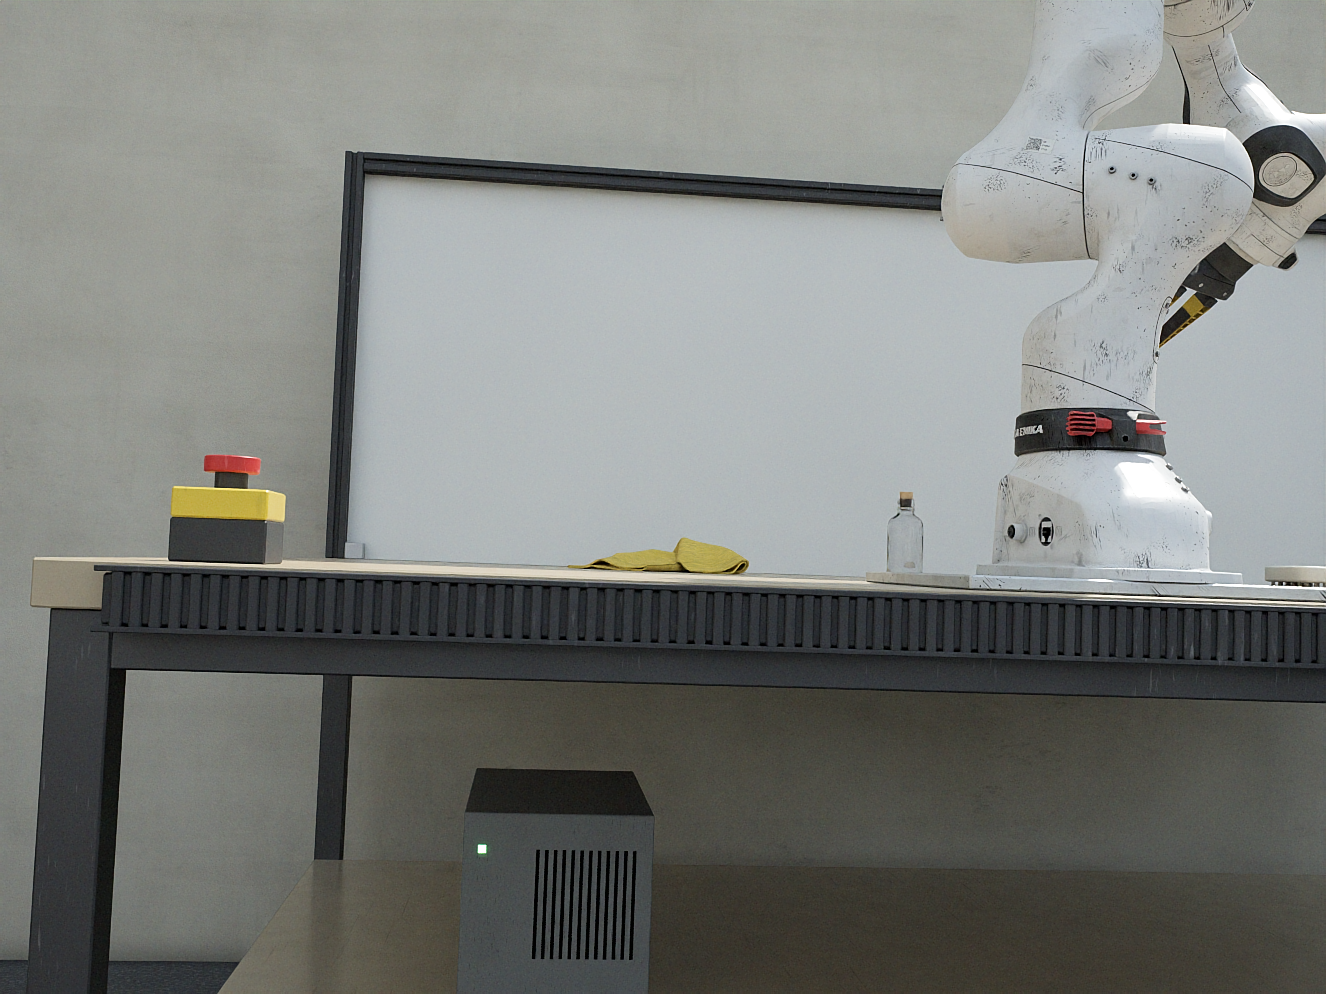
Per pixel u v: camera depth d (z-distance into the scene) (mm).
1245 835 2473
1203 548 1010
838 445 2267
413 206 2217
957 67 2503
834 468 2265
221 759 2322
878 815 2416
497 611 888
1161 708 2472
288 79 2394
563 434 2222
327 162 2392
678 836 2383
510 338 2222
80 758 895
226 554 946
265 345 2365
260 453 2355
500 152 2420
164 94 2373
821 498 2260
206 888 2308
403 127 2407
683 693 2397
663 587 898
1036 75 1146
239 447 2352
